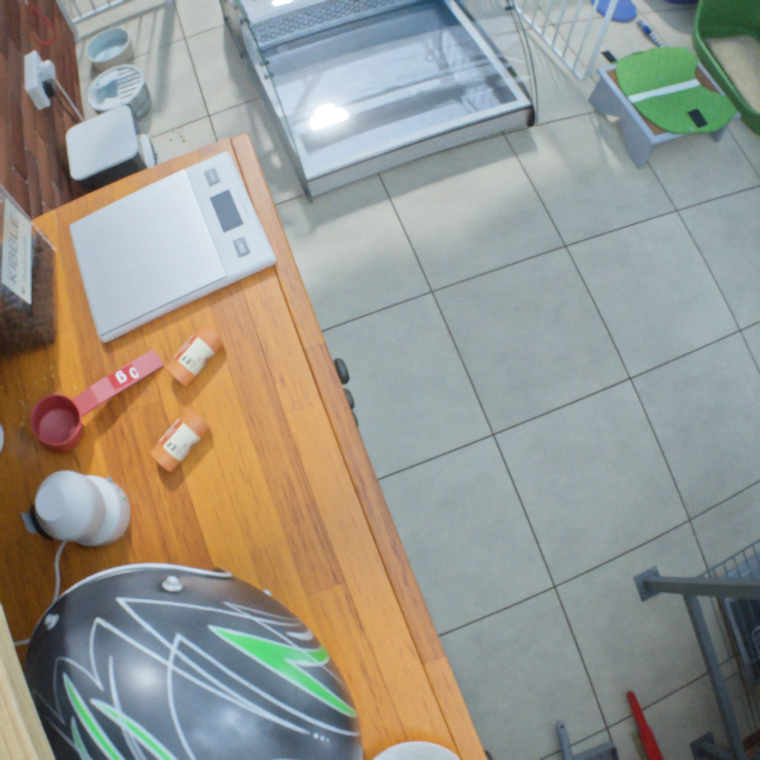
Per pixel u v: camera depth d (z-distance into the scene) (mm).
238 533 623
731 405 1569
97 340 676
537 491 1521
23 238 604
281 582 611
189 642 379
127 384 645
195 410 655
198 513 628
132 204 697
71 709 341
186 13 1940
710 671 1195
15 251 581
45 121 1376
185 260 676
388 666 589
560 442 1551
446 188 1731
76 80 1821
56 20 1698
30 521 533
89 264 678
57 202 1338
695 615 1219
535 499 1516
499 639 1433
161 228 687
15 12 1270
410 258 1677
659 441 1548
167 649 370
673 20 1939
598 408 1571
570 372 1595
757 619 1381
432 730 572
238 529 624
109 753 328
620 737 1359
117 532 603
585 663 1412
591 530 1495
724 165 1766
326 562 616
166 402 657
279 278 691
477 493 1522
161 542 620
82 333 678
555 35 1770
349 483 635
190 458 642
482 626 1441
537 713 1384
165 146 1783
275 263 696
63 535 530
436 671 587
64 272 698
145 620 384
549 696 1394
